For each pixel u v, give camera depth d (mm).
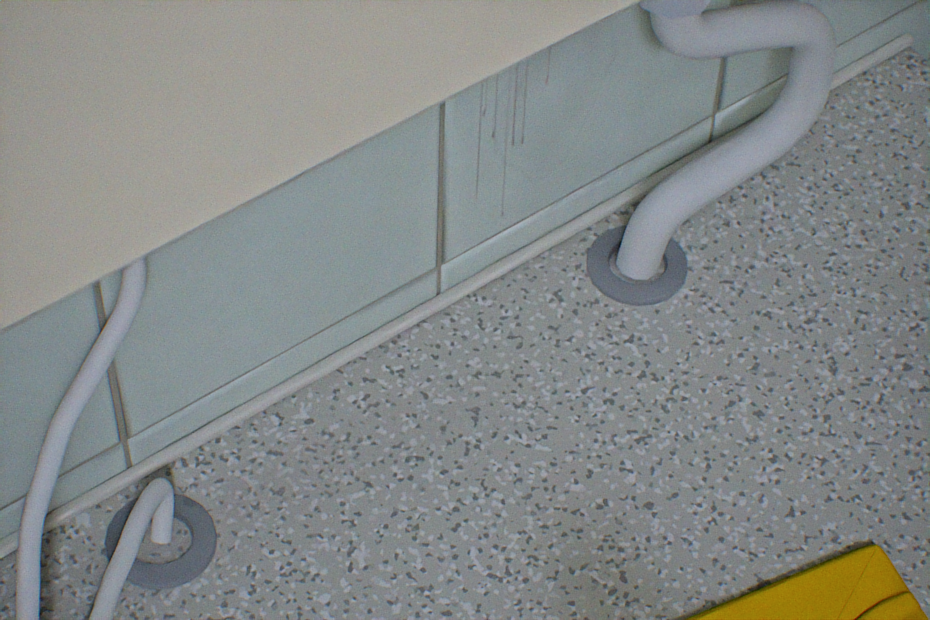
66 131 221
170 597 794
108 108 223
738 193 932
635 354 873
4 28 206
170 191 239
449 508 823
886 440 848
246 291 798
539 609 795
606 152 896
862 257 910
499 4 255
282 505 822
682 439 846
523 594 799
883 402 860
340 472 833
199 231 756
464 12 252
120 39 217
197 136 236
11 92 212
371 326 871
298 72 239
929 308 893
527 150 856
